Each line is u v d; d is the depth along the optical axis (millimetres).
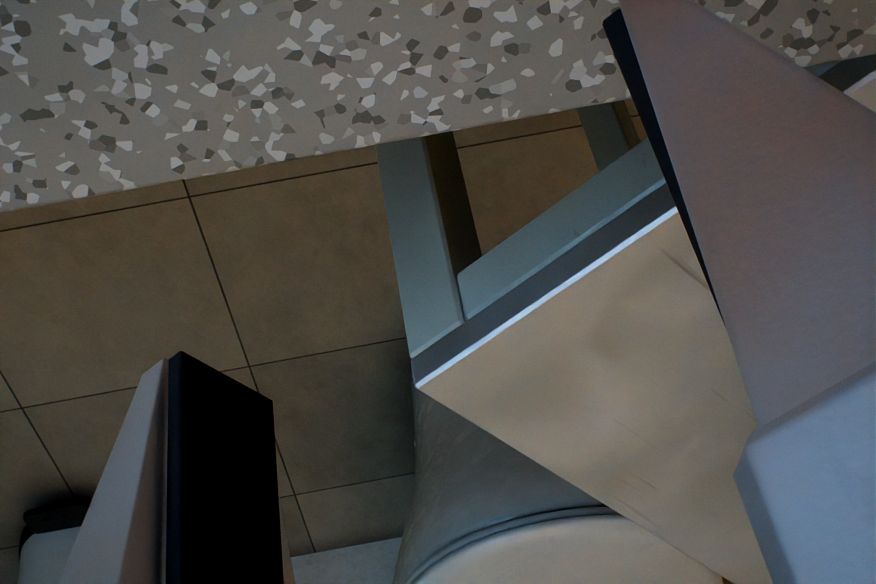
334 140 206
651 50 84
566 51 199
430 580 1202
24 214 1380
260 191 1404
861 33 205
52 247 1421
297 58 193
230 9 185
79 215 1392
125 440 107
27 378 1575
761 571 642
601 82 205
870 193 61
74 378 1588
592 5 194
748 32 202
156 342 1560
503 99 205
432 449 1426
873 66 410
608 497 571
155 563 97
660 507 584
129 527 97
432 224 536
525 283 477
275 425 1715
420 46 195
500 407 511
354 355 1631
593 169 1451
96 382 1599
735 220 67
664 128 77
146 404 109
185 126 200
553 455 541
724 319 63
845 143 65
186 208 1407
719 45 78
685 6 84
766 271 63
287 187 1405
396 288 1550
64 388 1599
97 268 1455
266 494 109
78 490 1759
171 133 200
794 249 63
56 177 203
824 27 203
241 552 103
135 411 110
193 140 202
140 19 184
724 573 639
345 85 198
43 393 1600
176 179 207
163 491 102
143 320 1528
